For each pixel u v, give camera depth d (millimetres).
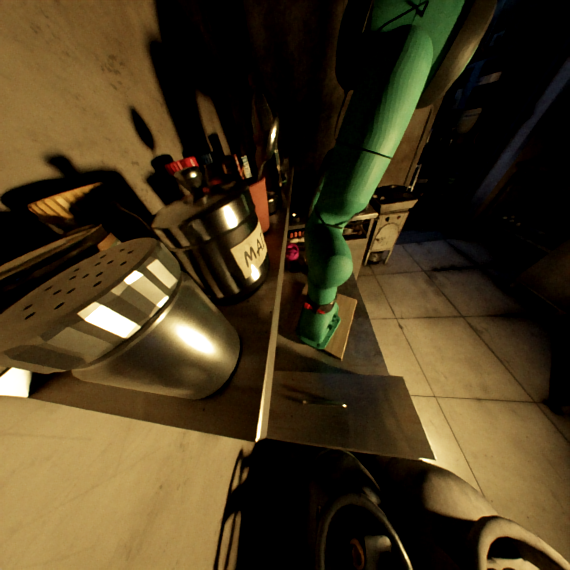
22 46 153
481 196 1574
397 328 1291
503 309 1210
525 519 624
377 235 1555
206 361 91
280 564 609
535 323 1096
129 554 220
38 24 164
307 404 348
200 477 368
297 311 655
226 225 121
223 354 106
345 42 205
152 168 293
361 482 464
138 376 64
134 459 235
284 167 604
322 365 505
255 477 698
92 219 204
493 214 1637
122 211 240
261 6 903
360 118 196
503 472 713
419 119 1113
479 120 1790
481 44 1759
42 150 165
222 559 428
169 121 336
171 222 107
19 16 152
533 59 1385
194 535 338
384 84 171
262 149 343
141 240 76
